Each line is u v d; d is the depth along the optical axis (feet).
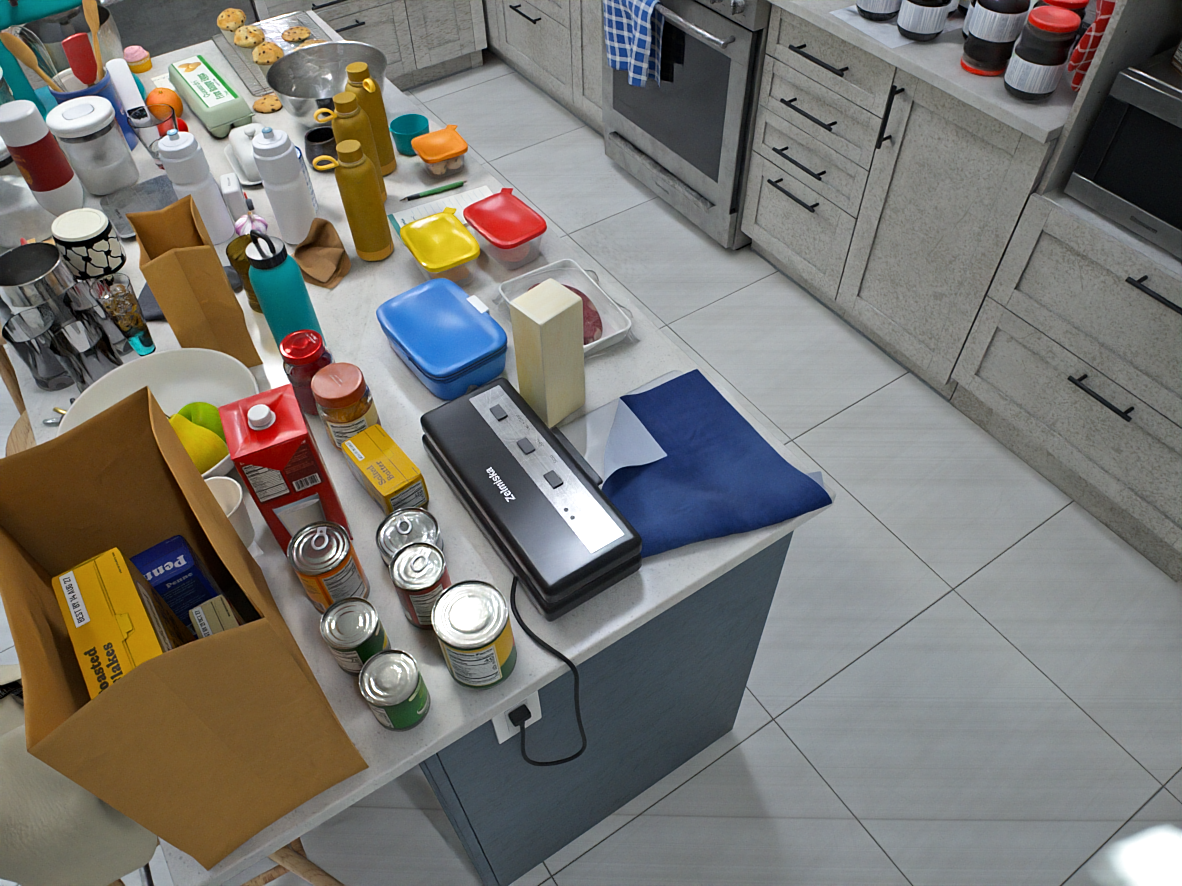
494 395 3.957
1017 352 6.994
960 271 7.123
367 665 3.127
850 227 7.963
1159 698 6.244
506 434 3.802
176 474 2.606
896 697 6.334
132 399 2.769
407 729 3.213
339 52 6.128
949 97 6.414
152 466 2.970
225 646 2.246
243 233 5.110
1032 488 7.517
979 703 6.279
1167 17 5.508
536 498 3.574
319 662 3.411
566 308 3.695
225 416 3.274
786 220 8.741
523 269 4.958
